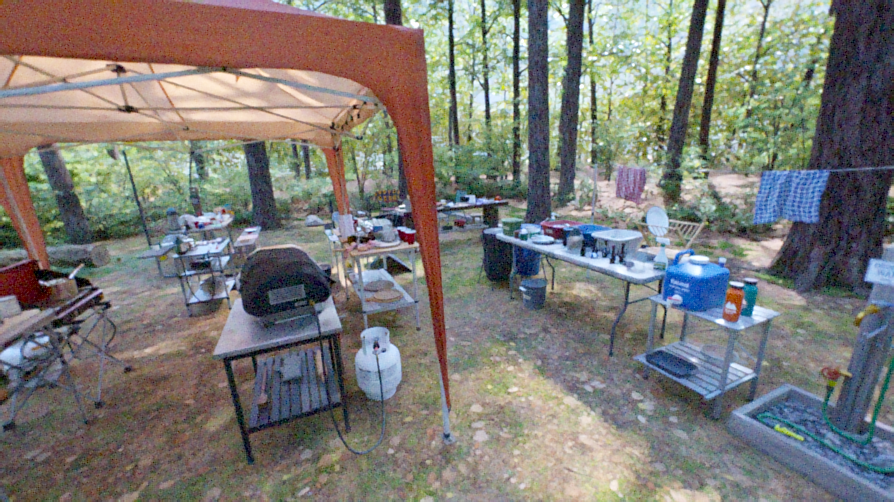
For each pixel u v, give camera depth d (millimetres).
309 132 4042
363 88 2451
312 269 1940
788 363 2527
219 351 1673
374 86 1383
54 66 2588
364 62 1349
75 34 1020
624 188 3787
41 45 995
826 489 1587
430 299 1683
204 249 3973
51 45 1003
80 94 2847
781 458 1730
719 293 2081
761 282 4066
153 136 3485
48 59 2536
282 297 1854
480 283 4495
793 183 2521
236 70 1219
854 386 1742
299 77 2593
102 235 8980
